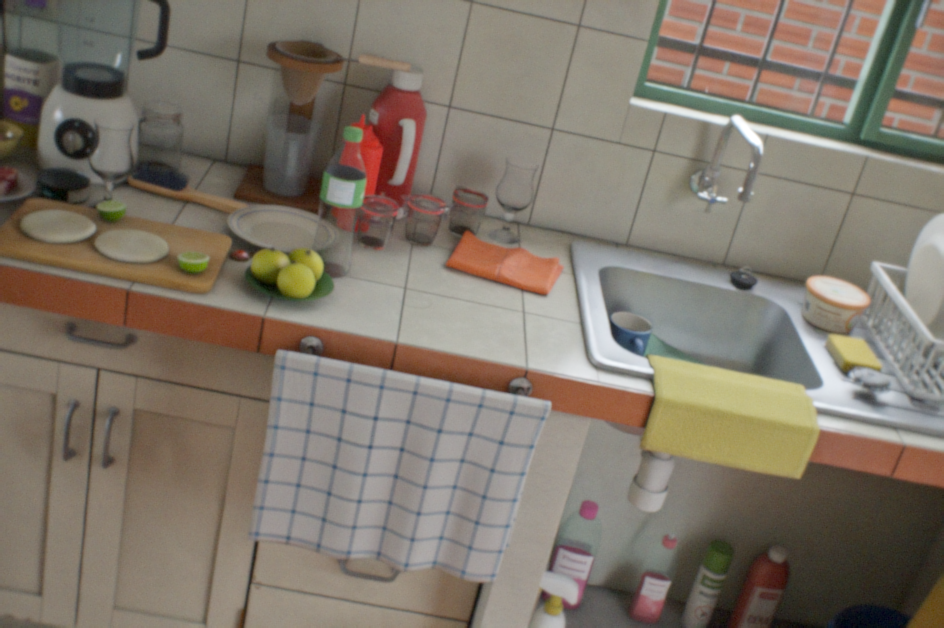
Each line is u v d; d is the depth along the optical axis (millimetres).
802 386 1883
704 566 2545
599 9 2111
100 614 2086
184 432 1927
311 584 2051
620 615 2595
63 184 1916
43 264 1715
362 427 1729
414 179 2255
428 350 1739
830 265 2322
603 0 2104
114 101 1975
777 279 2322
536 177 2250
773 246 2306
